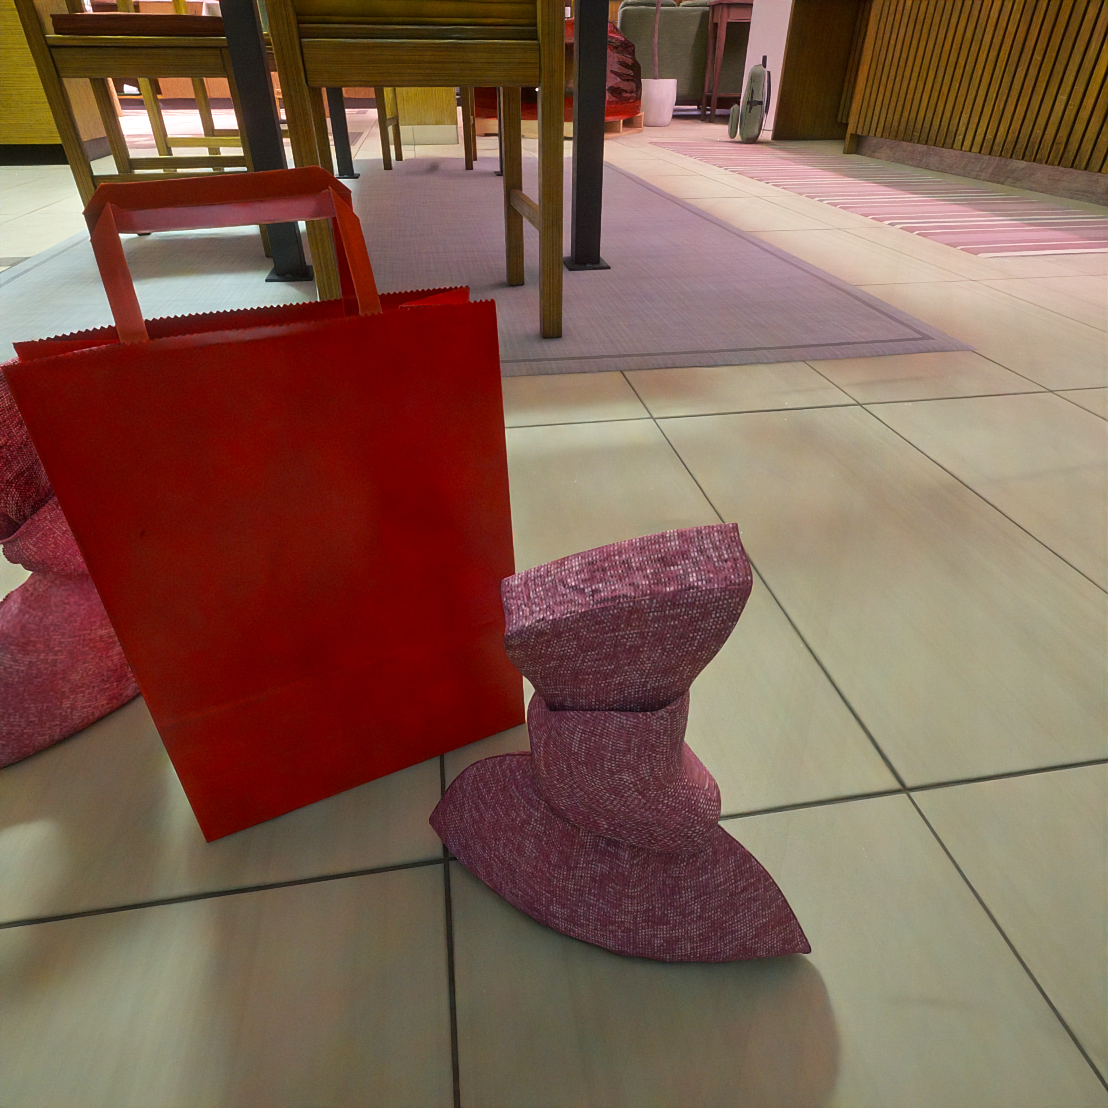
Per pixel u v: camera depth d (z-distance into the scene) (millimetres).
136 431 322
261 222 328
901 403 1029
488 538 435
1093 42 2385
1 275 1600
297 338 335
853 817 463
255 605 385
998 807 469
